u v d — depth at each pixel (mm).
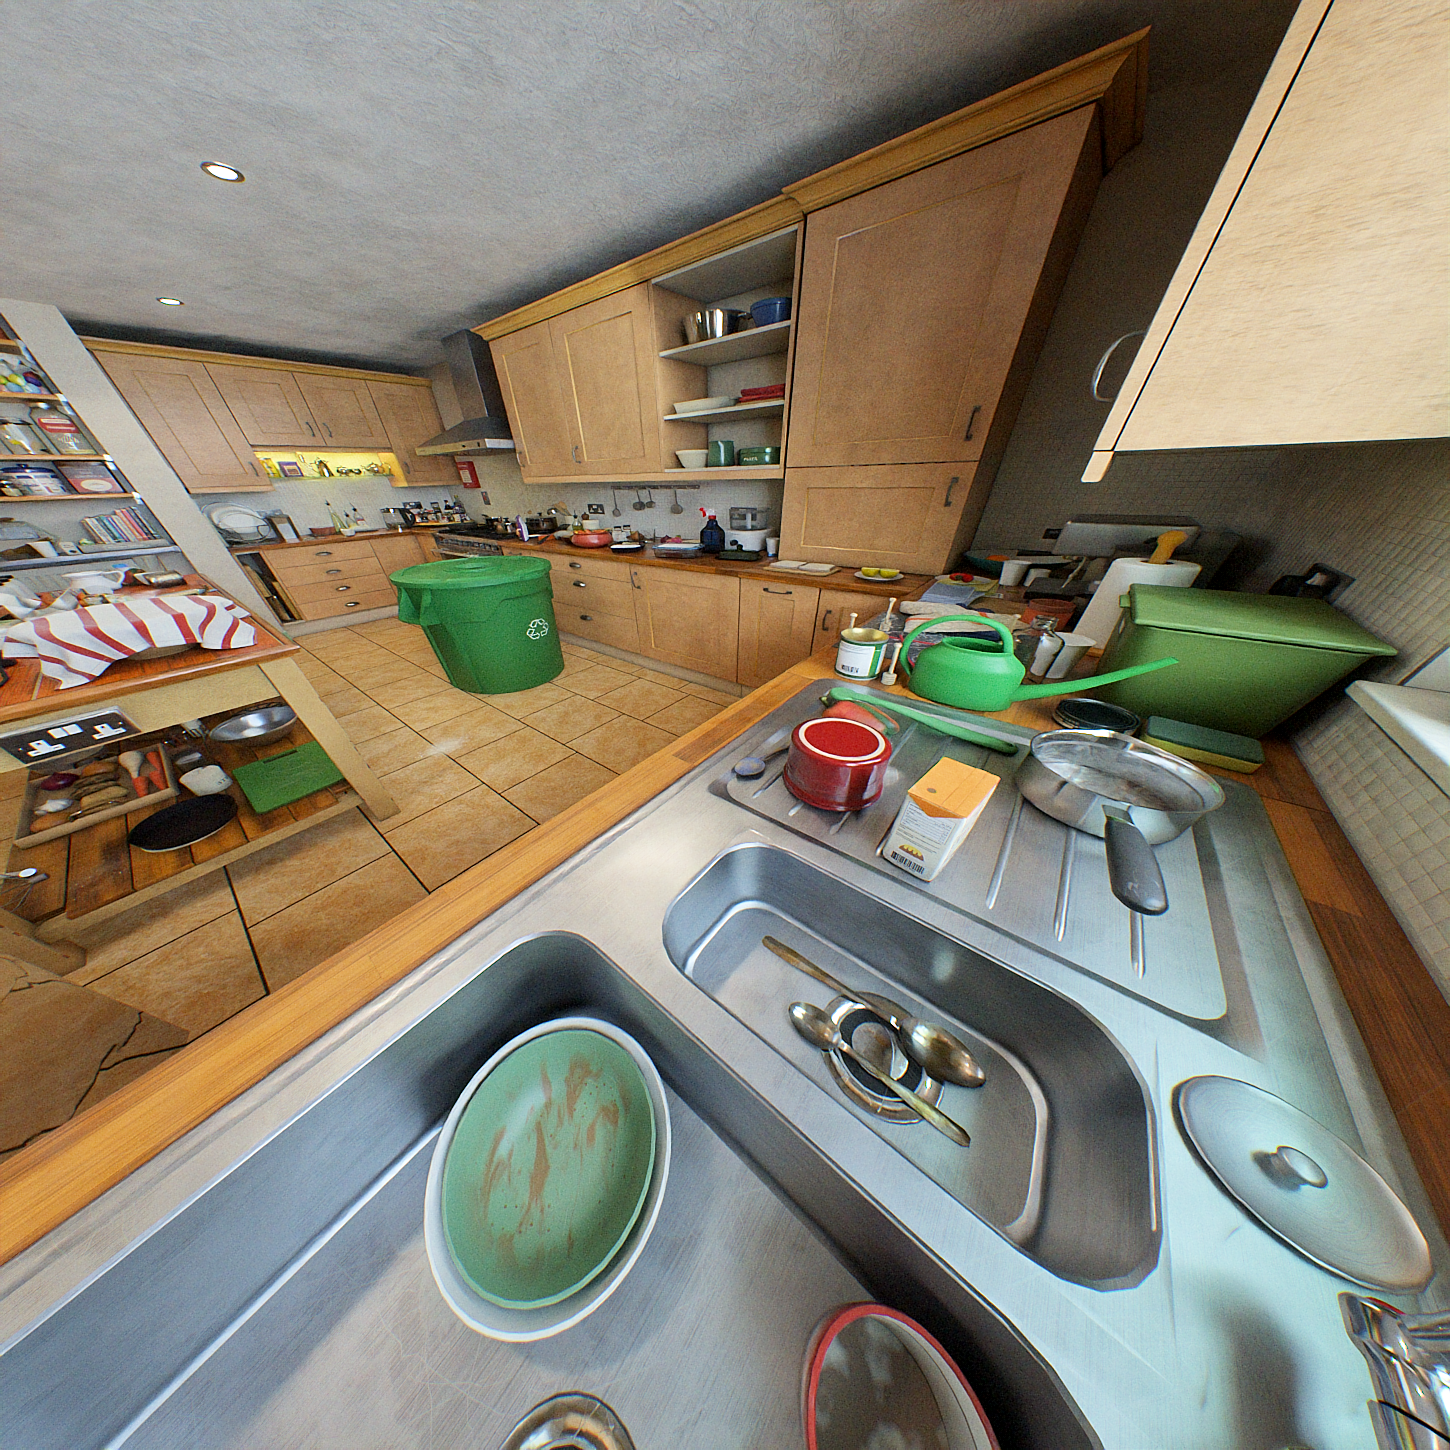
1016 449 1468
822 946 437
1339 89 381
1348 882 382
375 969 336
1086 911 367
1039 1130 312
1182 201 1061
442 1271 255
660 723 1929
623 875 407
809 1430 197
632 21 819
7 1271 208
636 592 2145
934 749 583
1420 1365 154
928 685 691
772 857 444
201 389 2520
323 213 1369
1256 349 469
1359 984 308
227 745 1592
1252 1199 217
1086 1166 267
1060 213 969
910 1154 303
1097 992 306
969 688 649
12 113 977
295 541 2979
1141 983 315
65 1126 258
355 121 1026
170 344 2553
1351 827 431
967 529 1511
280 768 1433
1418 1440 143
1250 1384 175
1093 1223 241
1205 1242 207
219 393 2574
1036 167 956
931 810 353
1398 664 472
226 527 2749
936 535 1432
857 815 476
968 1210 218
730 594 1786
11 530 2221
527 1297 245
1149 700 613
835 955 429
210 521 2829
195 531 2545
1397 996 300
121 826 1222
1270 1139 236
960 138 990
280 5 774
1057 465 1427
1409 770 403
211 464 2658
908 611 1071
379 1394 244
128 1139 252
